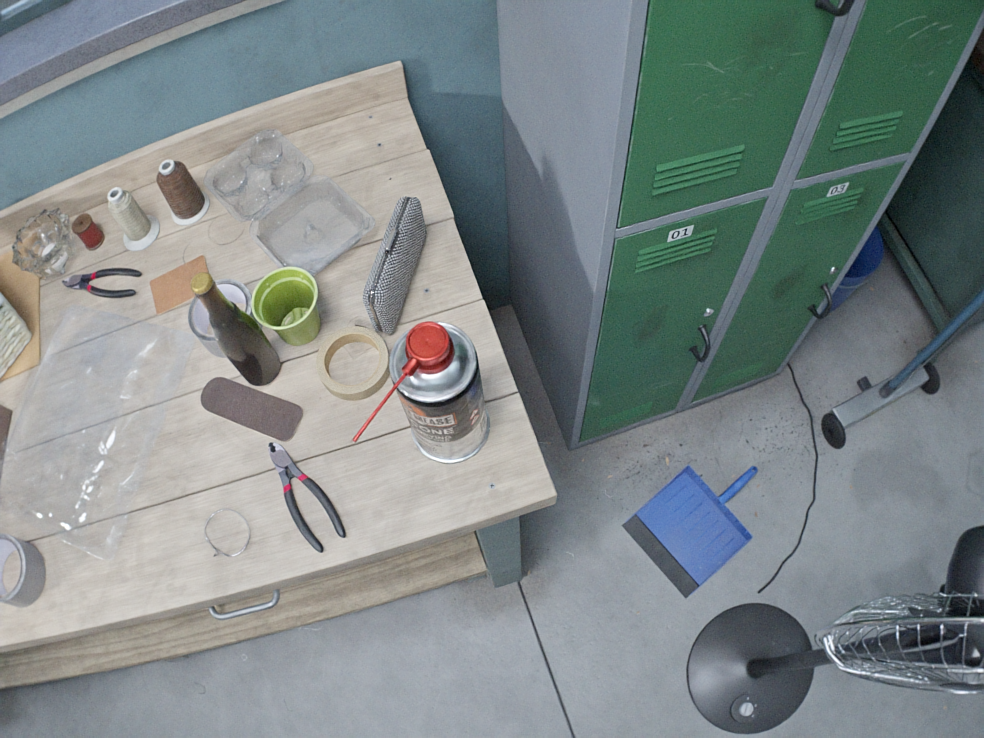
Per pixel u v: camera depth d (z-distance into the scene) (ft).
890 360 6.222
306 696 5.182
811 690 5.001
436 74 4.019
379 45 3.696
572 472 5.927
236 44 3.350
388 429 3.143
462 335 2.610
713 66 2.463
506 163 4.834
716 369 5.369
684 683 5.122
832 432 5.866
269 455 3.109
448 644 5.353
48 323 3.472
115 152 3.624
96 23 2.899
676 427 6.054
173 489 3.049
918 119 3.164
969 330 6.318
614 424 5.676
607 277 3.603
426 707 5.135
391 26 3.608
